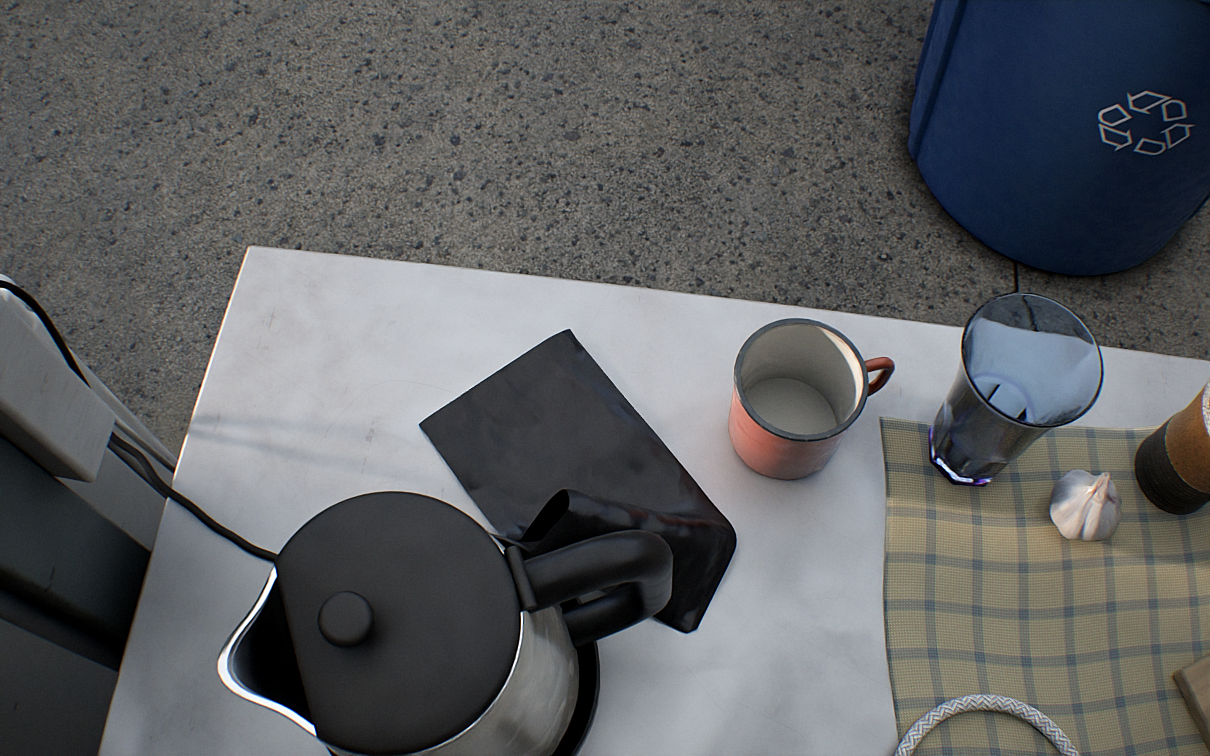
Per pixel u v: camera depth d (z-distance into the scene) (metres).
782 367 0.717
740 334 0.751
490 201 1.899
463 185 1.917
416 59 2.061
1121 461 0.699
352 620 0.418
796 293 1.803
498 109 1.997
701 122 1.974
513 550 0.454
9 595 0.612
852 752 0.620
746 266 1.828
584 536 0.614
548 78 2.030
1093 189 1.568
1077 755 0.602
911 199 1.889
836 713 0.631
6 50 2.130
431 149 1.956
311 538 0.455
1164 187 1.533
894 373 0.735
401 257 1.849
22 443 0.566
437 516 0.459
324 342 0.754
